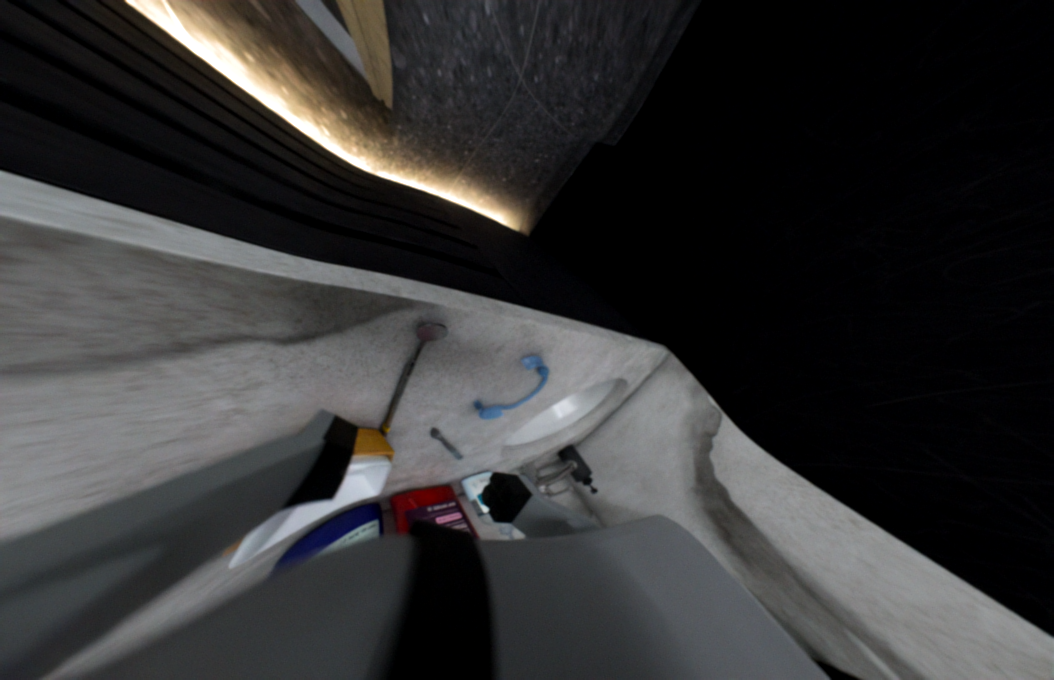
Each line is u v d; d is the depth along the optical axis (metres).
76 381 0.098
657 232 0.738
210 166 0.169
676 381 0.653
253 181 0.183
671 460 0.612
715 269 0.588
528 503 0.079
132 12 0.403
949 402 0.379
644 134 0.865
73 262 0.079
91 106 0.160
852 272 0.421
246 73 0.516
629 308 0.802
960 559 0.383
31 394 0.097
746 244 0.517
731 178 0.551
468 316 0.189
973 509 0.377
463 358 0.219
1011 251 0.382
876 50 0.550
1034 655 0.372
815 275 0.439
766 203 0.499
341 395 0.165
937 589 0.386
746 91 0.654
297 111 0.544
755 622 0.054
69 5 0.284
